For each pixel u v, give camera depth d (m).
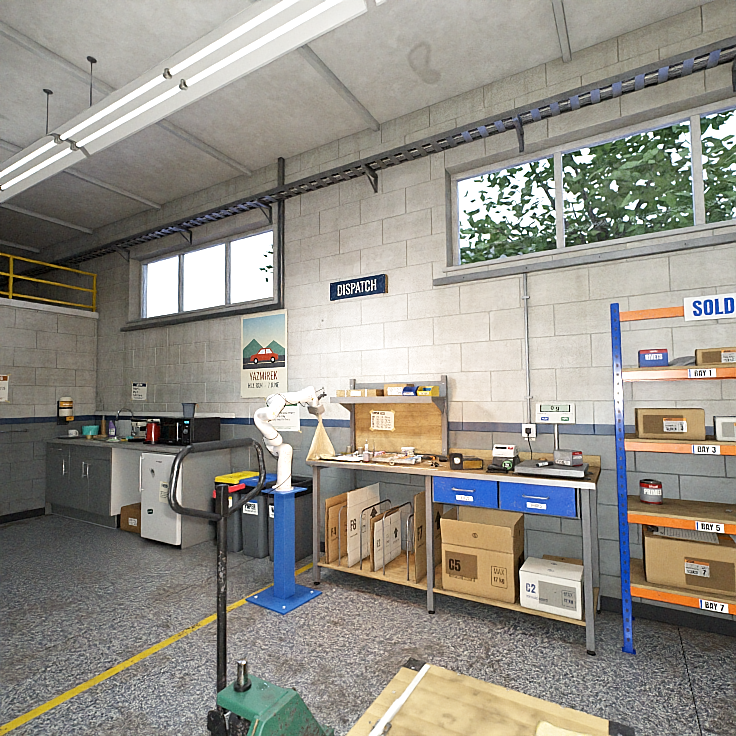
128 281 5.568
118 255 5.704
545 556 2.851
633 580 2.367
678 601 2.225
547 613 2.424
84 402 5.708
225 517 1.481
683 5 2.660
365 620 2.686
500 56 3.044
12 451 5.024
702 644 2.390
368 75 3.210
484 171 3.426
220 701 1.367
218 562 1.466
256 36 2.279
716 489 2.527
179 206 5.109
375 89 3.357
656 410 2.367
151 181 4.731
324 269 4.010
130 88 2.641
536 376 3.047
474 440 3.249
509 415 3.129
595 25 2.797
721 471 2.519
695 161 2.746
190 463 4.102
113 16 2.695
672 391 2.651
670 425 2.335
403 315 3.586
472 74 3.211
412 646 2.400
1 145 3.939
